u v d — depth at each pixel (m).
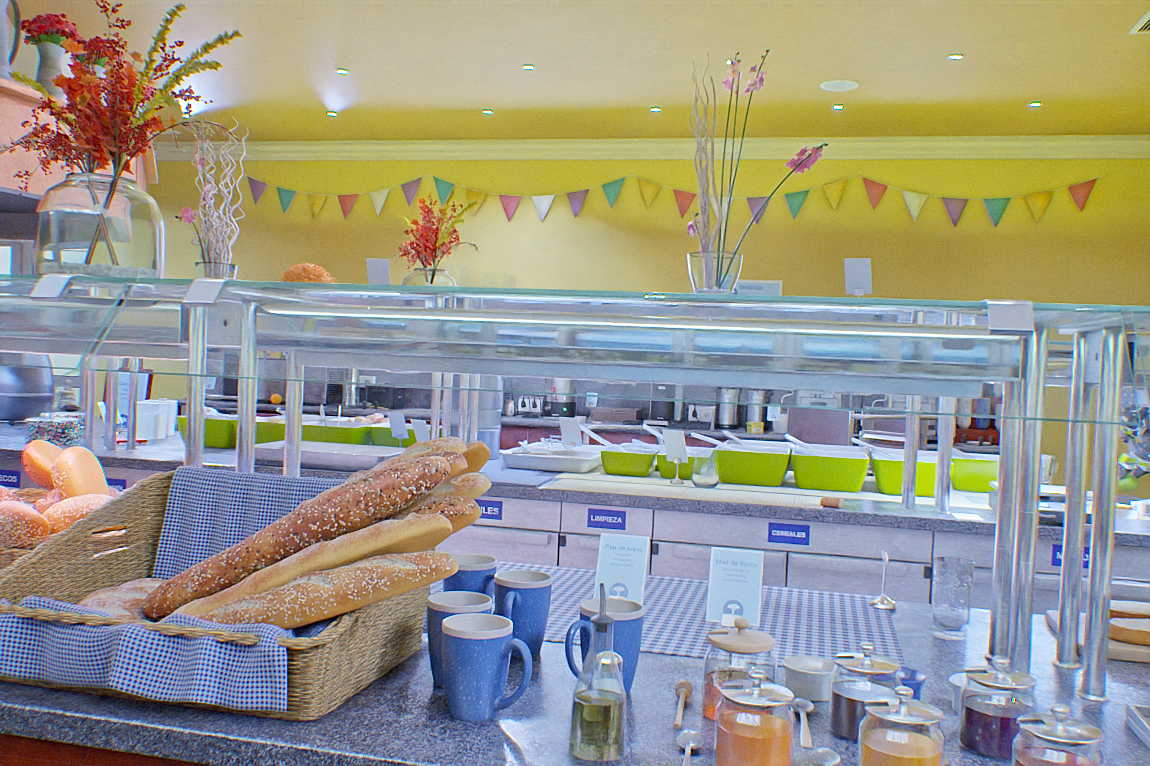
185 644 1.213
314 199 7.805
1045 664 1.594
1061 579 1.589
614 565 1.501
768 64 5.284
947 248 6.780
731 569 1.428
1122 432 3.516
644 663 1.505
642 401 7.260
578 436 3.971
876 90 5.680
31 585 1.386
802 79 5.529
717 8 4.491
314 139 7.683
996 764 1.171
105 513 1.539
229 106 6.741
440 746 1.152
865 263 3.285
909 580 3.019
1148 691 1.477
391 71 5.729
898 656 1.597
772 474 3.540
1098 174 6.560
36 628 1.271
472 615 1.297
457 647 1.220
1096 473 1.426
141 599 1.425
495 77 5.758
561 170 7.379
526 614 1.495
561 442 4.163
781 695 1.104
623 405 7.292
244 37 5.218
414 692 1.331
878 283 6.885
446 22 4.842
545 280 7.421
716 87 5.763
